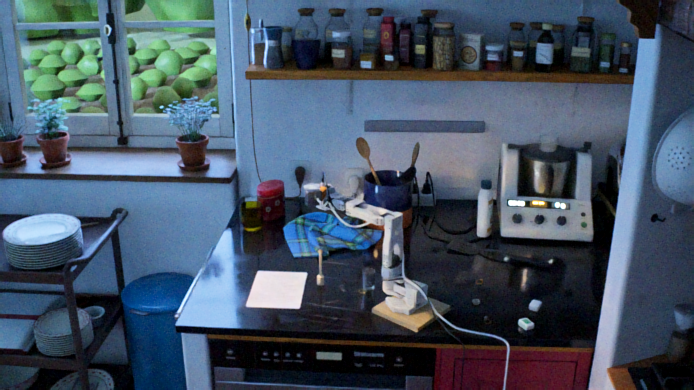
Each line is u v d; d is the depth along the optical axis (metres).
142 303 2.640
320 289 2.148
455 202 2.761
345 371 1.989
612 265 1.769
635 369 1.751
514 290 2.136
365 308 2.047
